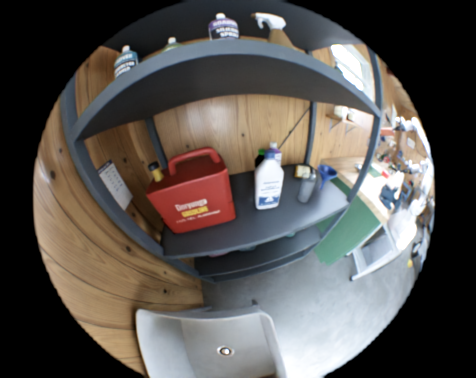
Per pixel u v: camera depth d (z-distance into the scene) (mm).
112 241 240
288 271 917
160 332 163
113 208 177
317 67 67
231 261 657
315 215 397
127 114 160
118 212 192
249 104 453
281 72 120
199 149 317
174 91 170
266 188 392
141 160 512
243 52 64
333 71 63
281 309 637
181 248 367
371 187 410
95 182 125
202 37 145
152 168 293
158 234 575
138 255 356
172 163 314
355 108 189
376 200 327
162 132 456
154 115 375
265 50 60
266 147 627
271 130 561
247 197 531
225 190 343
